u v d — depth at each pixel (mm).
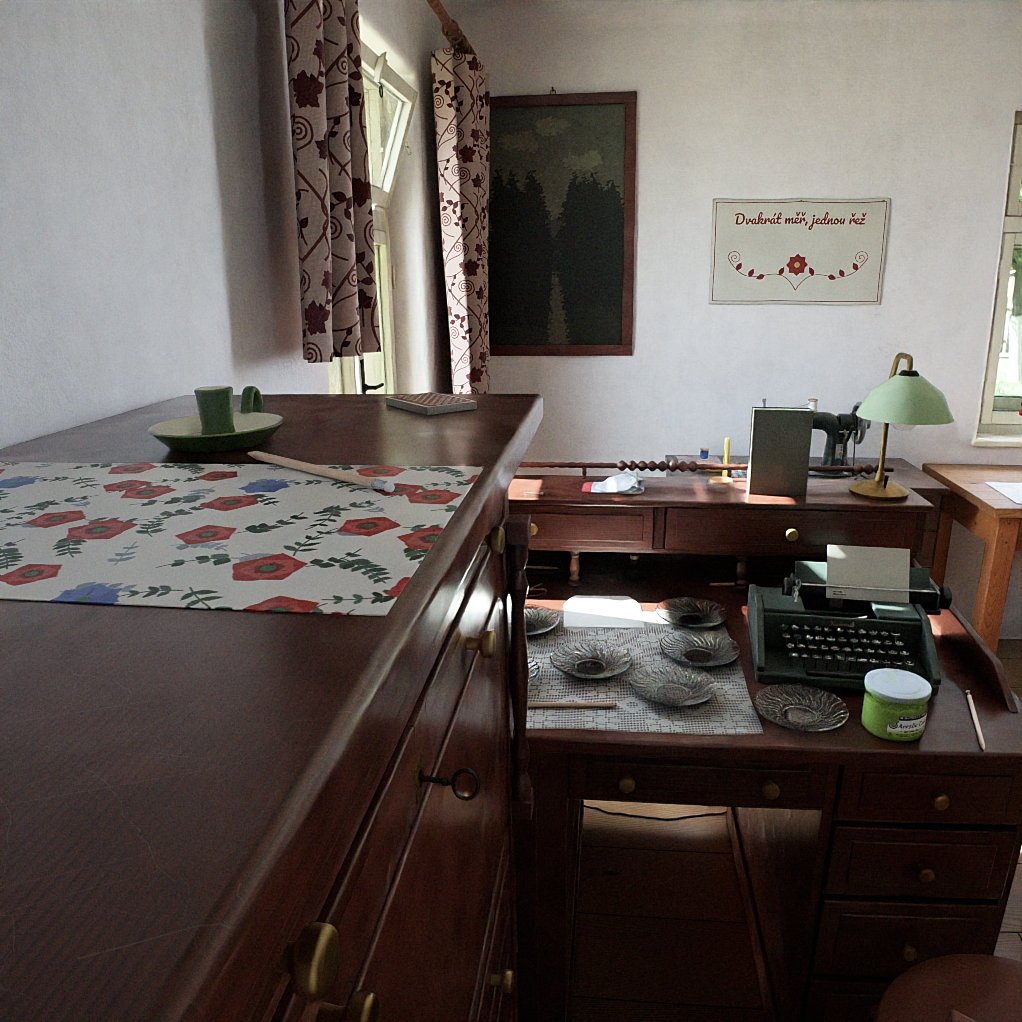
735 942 1721
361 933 418
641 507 1707
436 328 2597
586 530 1731
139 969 160
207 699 271
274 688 278
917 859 1213
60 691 276
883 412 1519
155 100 954
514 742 1069
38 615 341
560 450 3143
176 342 1028
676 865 1966
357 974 411
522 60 2751
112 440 736
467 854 731
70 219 809
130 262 920
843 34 2603
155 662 298
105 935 169
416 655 344
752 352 2947
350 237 1320
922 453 2975
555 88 2765
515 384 3089
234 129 1166
